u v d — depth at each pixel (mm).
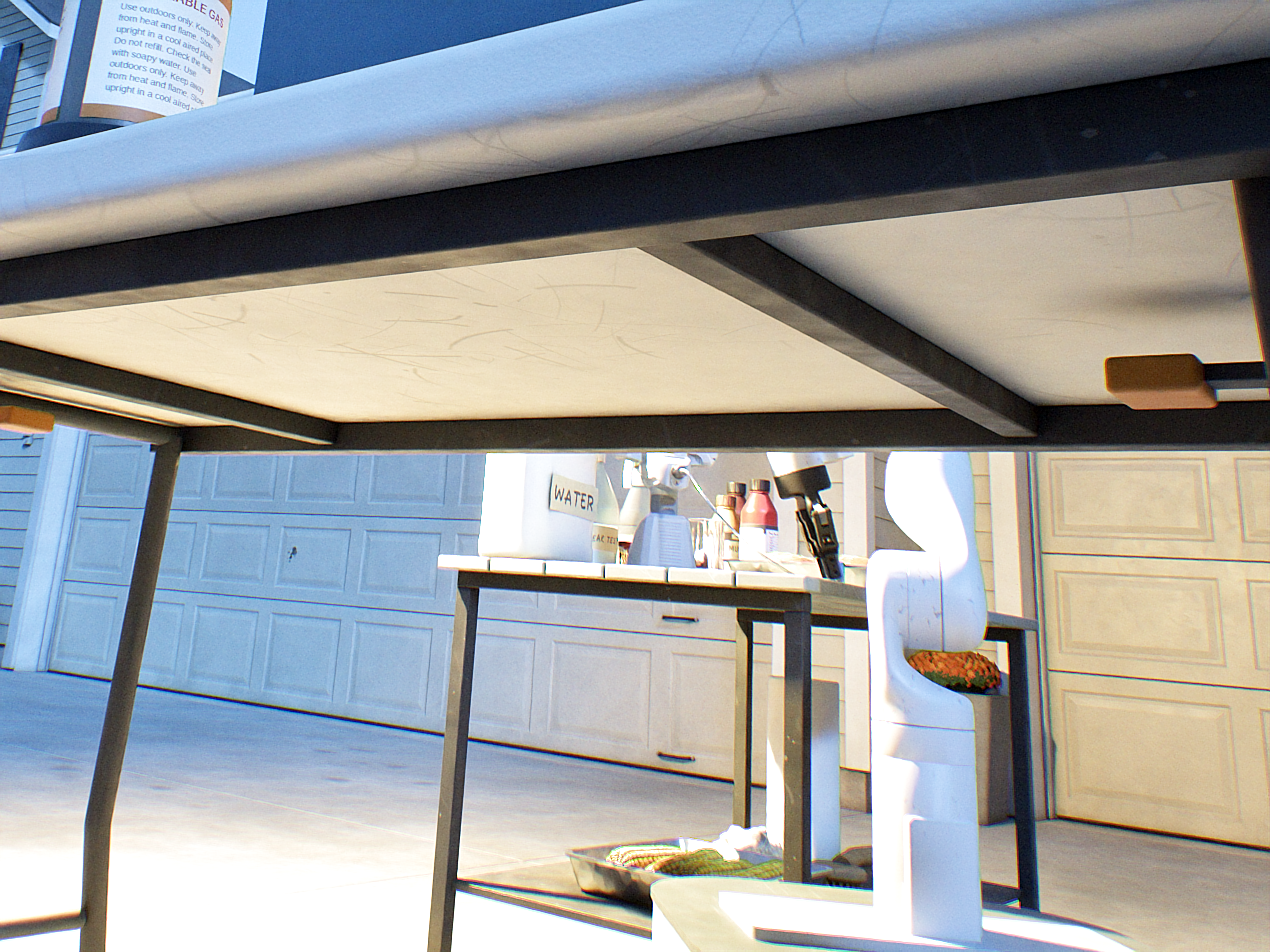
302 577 6987
